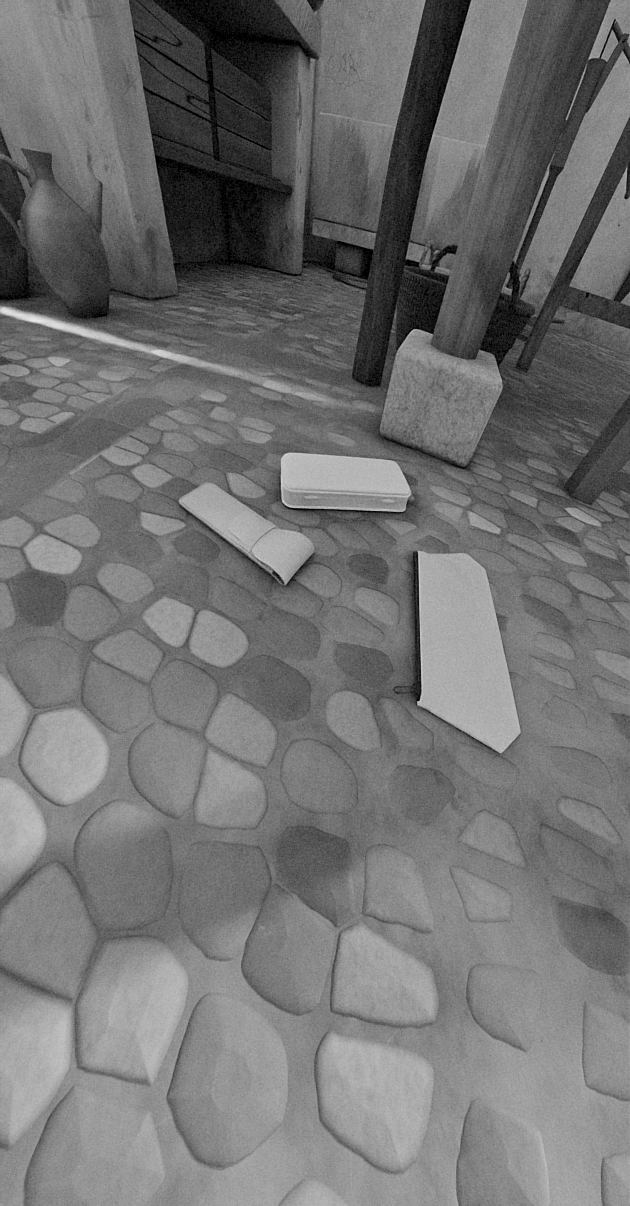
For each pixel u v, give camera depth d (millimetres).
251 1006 154
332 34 1873
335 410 623
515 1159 135
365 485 407
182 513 371
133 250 874
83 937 158
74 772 202
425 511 453
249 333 877
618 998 174
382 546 390
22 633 252
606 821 235
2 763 197
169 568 318
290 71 1249
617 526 534
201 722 235
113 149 731
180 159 913
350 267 2190
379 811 218
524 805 234
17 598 270
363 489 403
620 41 1417
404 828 214
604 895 205
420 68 427
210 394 585
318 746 239
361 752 241
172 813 198
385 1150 132
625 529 533
